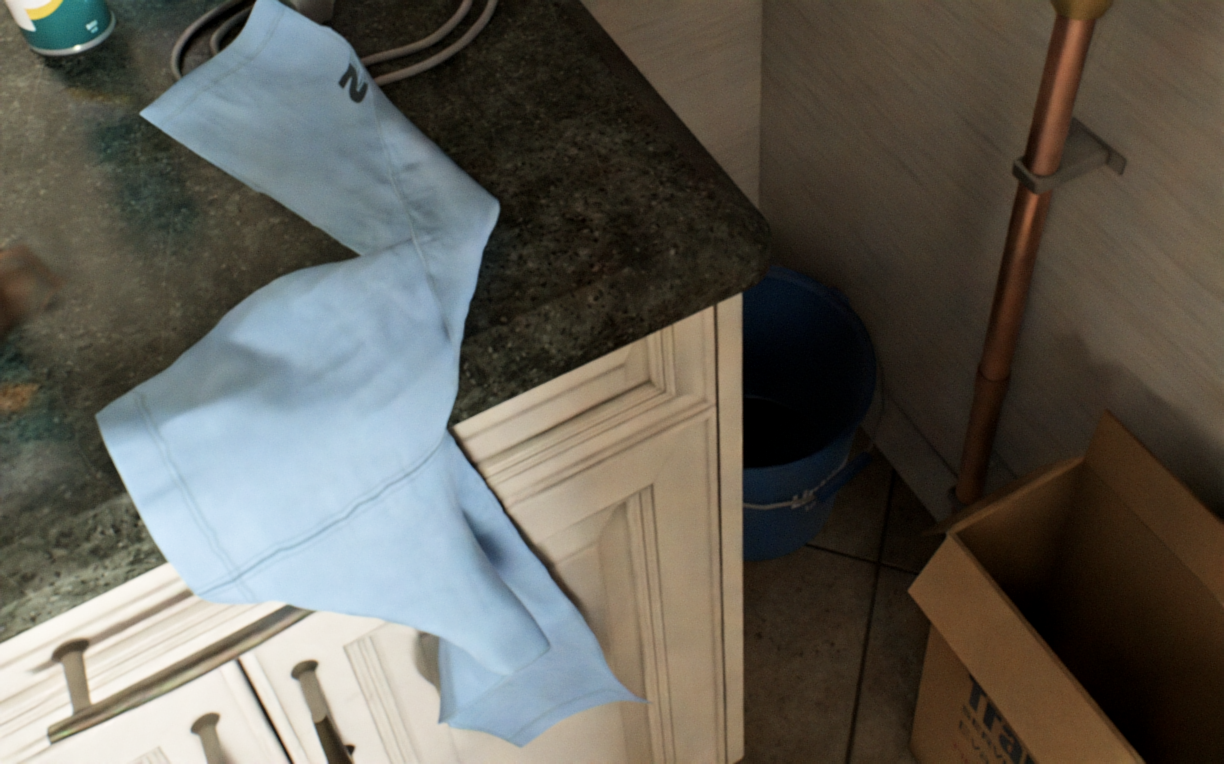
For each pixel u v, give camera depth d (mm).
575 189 804
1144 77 1018
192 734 852
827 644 1536
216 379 708
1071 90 997
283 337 724
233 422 687
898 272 1502
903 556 1607
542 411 823
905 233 1451
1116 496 1168
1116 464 1153
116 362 728
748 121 1679
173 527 668
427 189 780
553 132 842
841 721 1477
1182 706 1216
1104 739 1034
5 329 749
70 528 661
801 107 1565
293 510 688
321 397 700
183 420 685
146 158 842
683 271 763
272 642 837
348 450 695
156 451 678
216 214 804
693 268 765
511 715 1018
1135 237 1101
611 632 1064
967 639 1126
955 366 1467
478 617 755
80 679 724
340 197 806
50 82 899
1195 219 1029
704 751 1307
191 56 913
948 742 1342
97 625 740
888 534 1628
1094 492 1196
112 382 718
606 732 1162
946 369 1489
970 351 1423
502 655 778
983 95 1215
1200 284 1054
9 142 858
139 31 934
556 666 990
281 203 806
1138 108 1037
